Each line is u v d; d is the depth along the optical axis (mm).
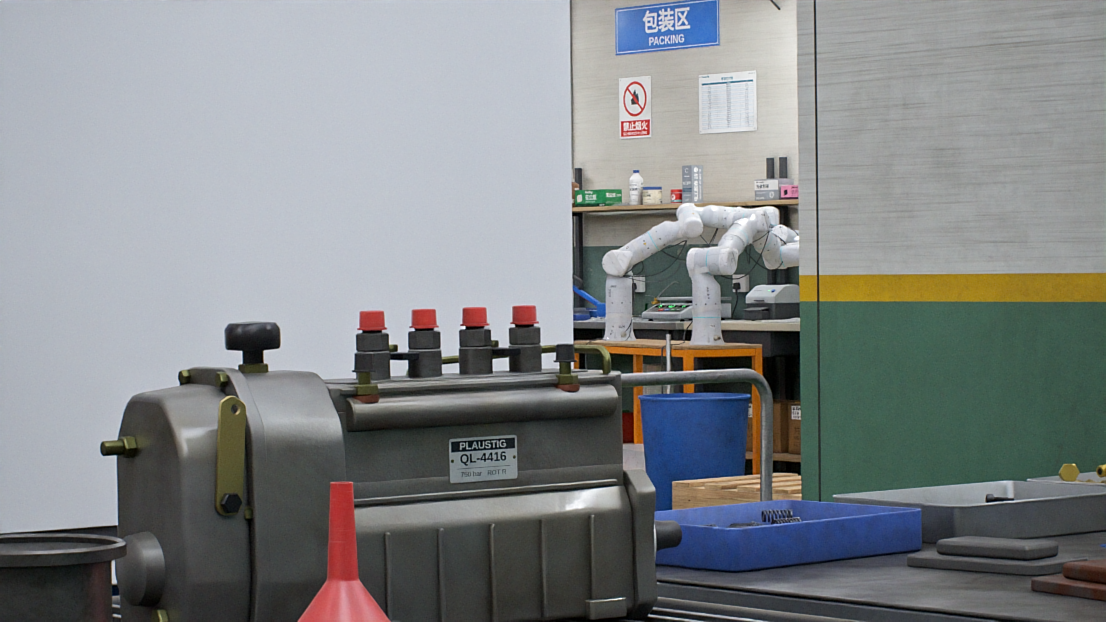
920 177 6155
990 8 5989
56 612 1398
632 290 14626
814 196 6407
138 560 1731
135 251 3096
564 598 1874
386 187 3324
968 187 6048
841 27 6331
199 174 3151
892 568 2208
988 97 5999
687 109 14360
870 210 6273
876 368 6267
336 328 3277
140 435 1756
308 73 3249
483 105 3421
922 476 6166
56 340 3030
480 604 1837
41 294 3017
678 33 14396
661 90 14508
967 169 6049
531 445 1868
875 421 6272
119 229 3082
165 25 3120
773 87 13877
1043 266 5891
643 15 14599
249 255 3196
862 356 6300
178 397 1735
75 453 3046
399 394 1811
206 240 3158
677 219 14433
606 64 14835
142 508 1757
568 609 1876
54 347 3028
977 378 6038
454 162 3392
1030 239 5917
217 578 1718
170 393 1741
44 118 3019
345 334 3286
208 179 3159
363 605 1501
